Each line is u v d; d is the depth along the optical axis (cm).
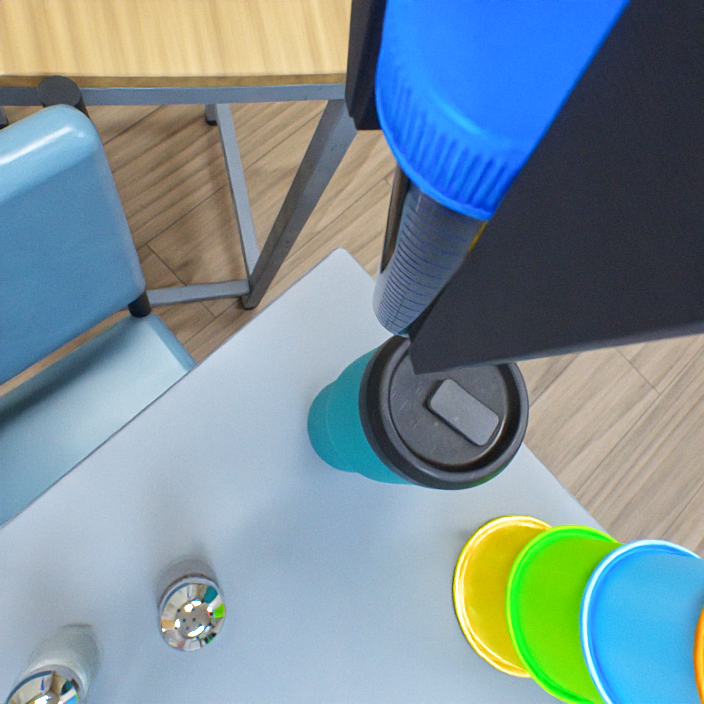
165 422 44.0
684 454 141.1
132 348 70.1
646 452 139.0
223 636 42.7
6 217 37.7
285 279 125.7
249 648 42.9
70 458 66.7
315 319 48.1
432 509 47.7
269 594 43.8
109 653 40.9
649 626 30.8
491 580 43.5
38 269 44.2
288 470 45.6
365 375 31.4
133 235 119.8
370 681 44.5
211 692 42.0
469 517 48.4
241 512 44.3
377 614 45.4
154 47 45.6
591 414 137.4
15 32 43.4
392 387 30.9
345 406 34.4
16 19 43.6
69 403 67.6
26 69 43.1
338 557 45.4
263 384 46.2
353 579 45.4
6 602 40.1
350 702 44.0
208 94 48.8
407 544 46.8
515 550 43.2
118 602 41.5
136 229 120.1
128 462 43.0
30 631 40.1
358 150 134.8
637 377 141.9
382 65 5.1
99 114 122.3
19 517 41.0
